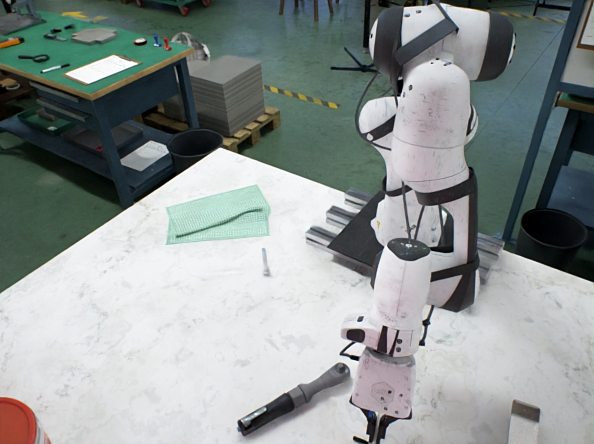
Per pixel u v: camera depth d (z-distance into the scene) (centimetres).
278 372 105.8
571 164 317.6
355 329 81.8
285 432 95.5
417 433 94.4
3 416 85.2
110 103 256.7
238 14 585.2
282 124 373.6
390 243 79.9
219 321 117.2
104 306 122.2
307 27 540.4
